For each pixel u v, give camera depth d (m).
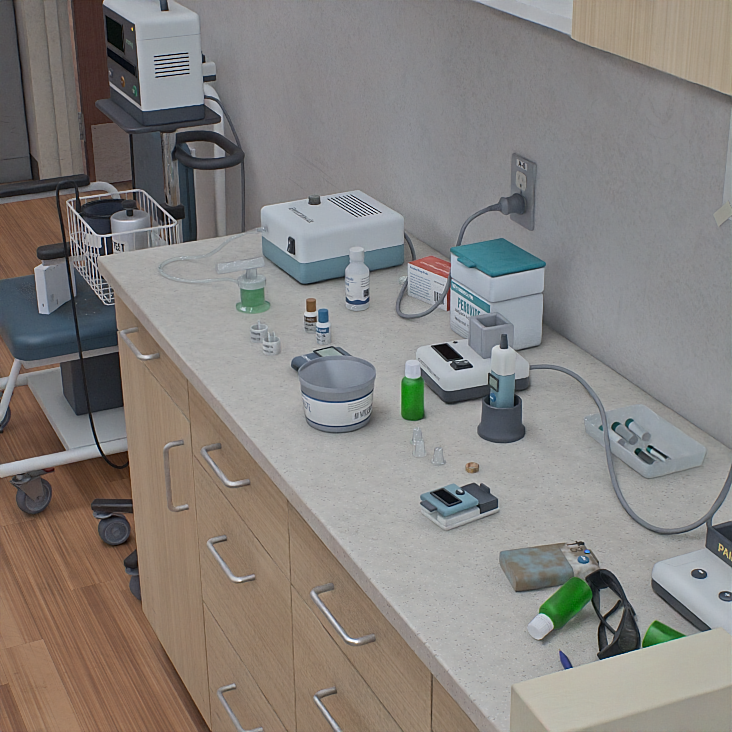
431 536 1.800
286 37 3.235
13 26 5.887
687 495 1.884
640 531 1.805
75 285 3.780
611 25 1.515
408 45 2.687
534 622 1.596
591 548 1.771
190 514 2.536
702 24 1.378
